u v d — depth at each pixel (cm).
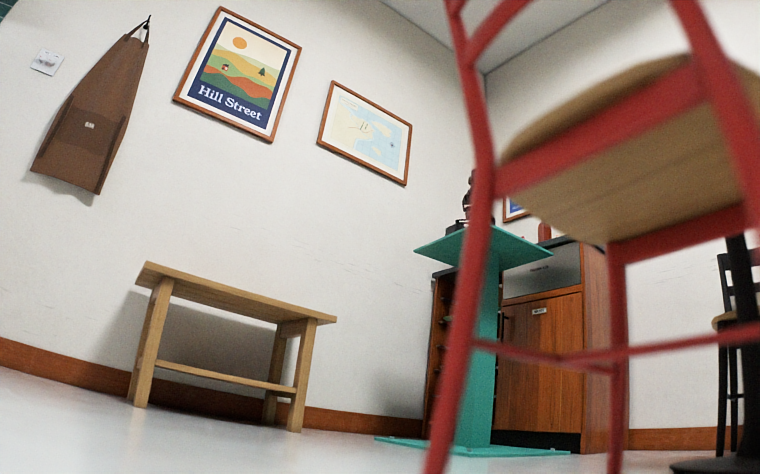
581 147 43.0
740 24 164.6
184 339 158.3
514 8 49.9
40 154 132.3
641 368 174.1
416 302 235.5
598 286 172.0
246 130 193.7
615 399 63.4
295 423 142.5
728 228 52.7
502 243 168.4
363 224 225.6
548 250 185.3
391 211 239.6
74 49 149.9
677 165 47.7
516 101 299.5
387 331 219.2
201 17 192.2
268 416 161.9
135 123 163.0
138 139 162.7
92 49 155.1
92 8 157.0
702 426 142.1
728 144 26.5
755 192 23.1
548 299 177.1
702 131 40.9
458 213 274.5
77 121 144.3
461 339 47.2
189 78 181.4
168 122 172.4
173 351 154.5
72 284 136.3
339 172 223.8
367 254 222.7
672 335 166.6
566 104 43.7
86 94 148.3
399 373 217.6
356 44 255.3
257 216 190.0
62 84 145.0
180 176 171.5
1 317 117.6
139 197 158.9
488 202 53.8
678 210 57.6
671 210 57.9
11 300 121.0
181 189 170.7
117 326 143.5
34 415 50.2
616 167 50.8
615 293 68.2
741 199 51.2
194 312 163.3
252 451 73.7
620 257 69.6
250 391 169.5
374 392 205.8
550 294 177.1
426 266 246.3
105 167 147.8
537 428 160.4
